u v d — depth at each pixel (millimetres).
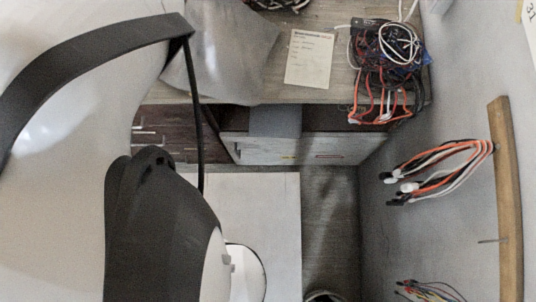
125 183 156
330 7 952
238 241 832
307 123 1243
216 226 199
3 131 140
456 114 769
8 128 139
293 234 835
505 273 530
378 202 1427
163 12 221
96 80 164
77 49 150
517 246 510
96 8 169
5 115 138
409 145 1079
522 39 515
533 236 488
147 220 157
